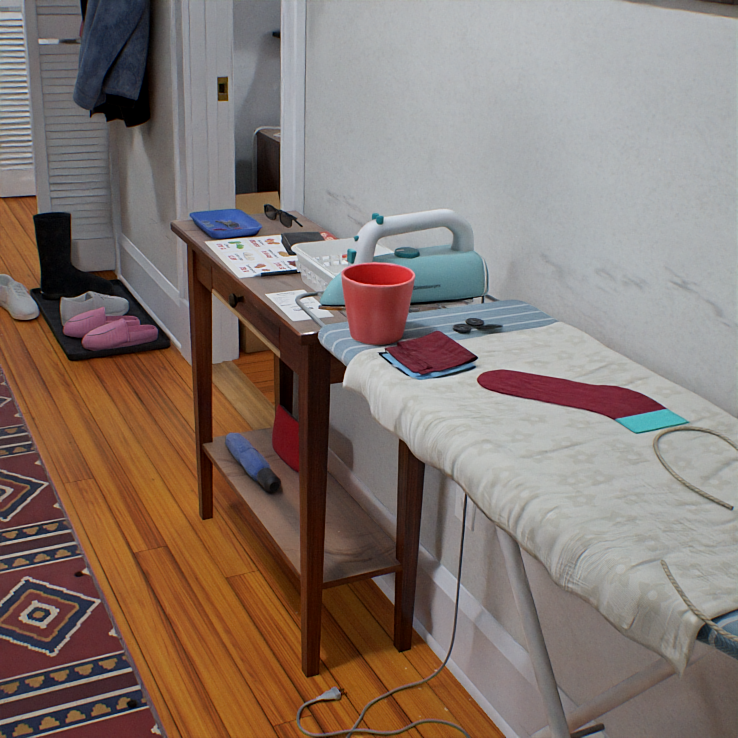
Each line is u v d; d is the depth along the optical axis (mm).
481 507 1280
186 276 3759
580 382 1503
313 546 2198
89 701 2217
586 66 1691
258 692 2270
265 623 2488
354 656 2390
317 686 2294
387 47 2264
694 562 1099
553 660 2016
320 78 2585
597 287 1744
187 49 3441
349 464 2751
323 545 2208
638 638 1065
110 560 2701
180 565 2692
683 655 1028
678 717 1708
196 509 2941
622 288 1688
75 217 4617
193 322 2684
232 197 3681
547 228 1844
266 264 2341
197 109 3518
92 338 3891
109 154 4534
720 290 1498
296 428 2684
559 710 1501
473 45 1970
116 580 2623
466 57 1997
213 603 2552
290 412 2888
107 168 4596
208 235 2530
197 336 2691
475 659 2261
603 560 1101
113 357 3884
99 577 2632
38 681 2267
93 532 2817
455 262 1818
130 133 4250
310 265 2174
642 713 1792
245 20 4435
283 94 2751
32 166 5820
